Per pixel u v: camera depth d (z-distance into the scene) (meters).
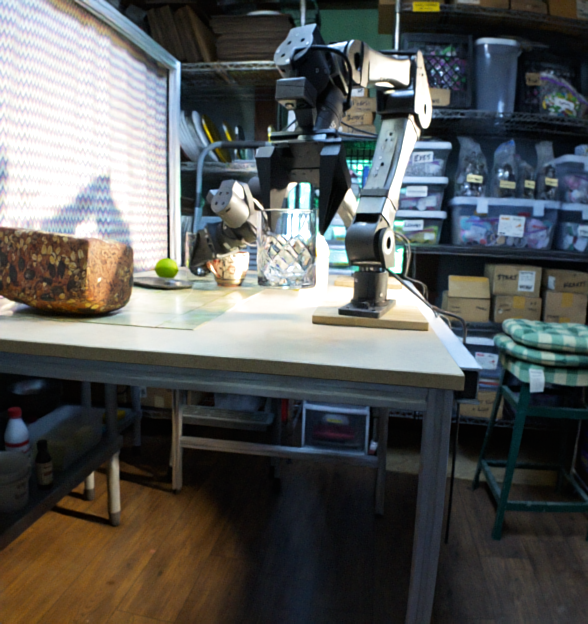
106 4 1.265
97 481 2.091
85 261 0.787
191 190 2.786
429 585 0.644
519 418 1.748
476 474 2.116
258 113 2.646
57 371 0.687
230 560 1.630
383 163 0.933
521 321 1.916
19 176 1.077
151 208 1.762
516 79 2.215
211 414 2.068
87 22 1.266
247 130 2.686
